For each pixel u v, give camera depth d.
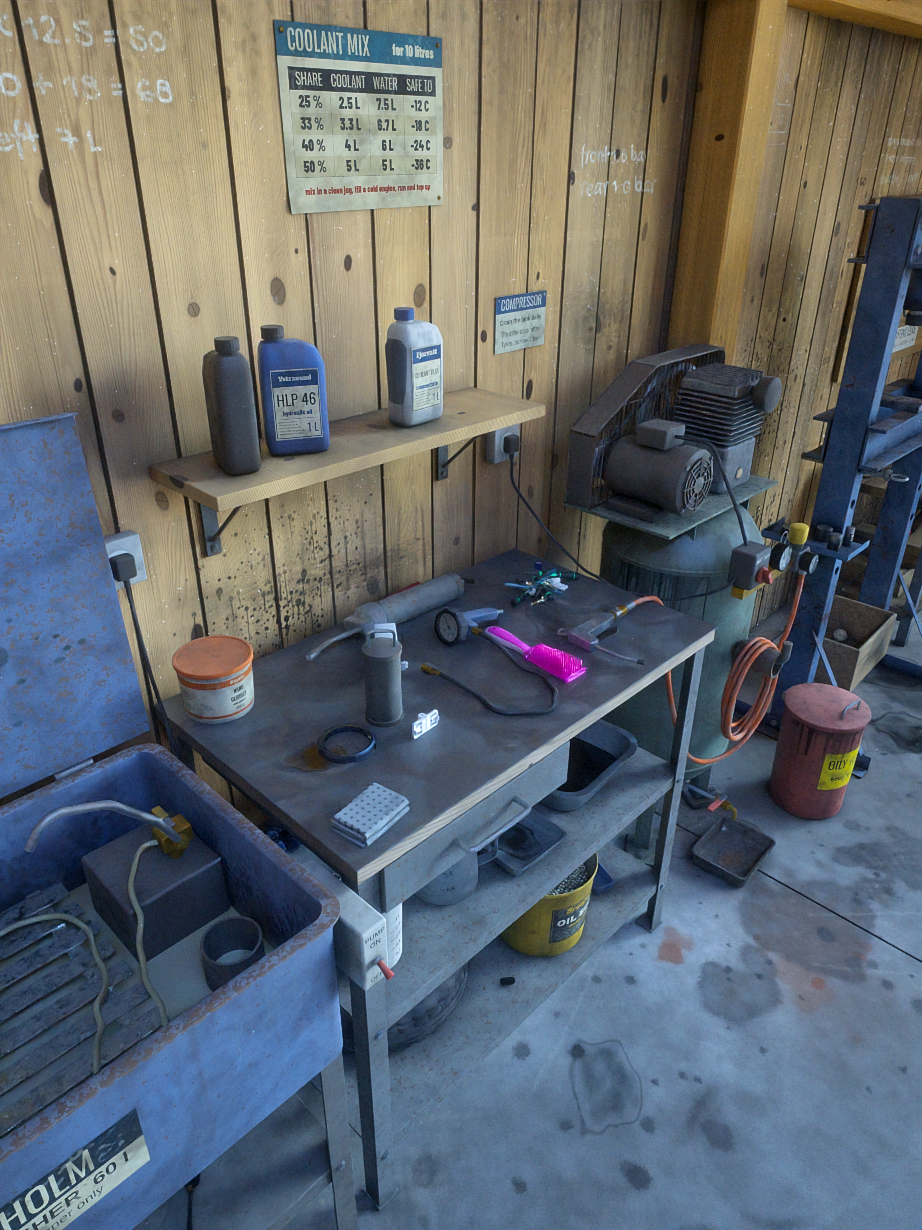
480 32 1.595
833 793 2.516
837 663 2.902
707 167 2.144
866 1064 1.876
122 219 1.251
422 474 1.875
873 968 2.097
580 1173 1.672
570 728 1.495
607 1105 1.792
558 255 1.954
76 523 1.272
